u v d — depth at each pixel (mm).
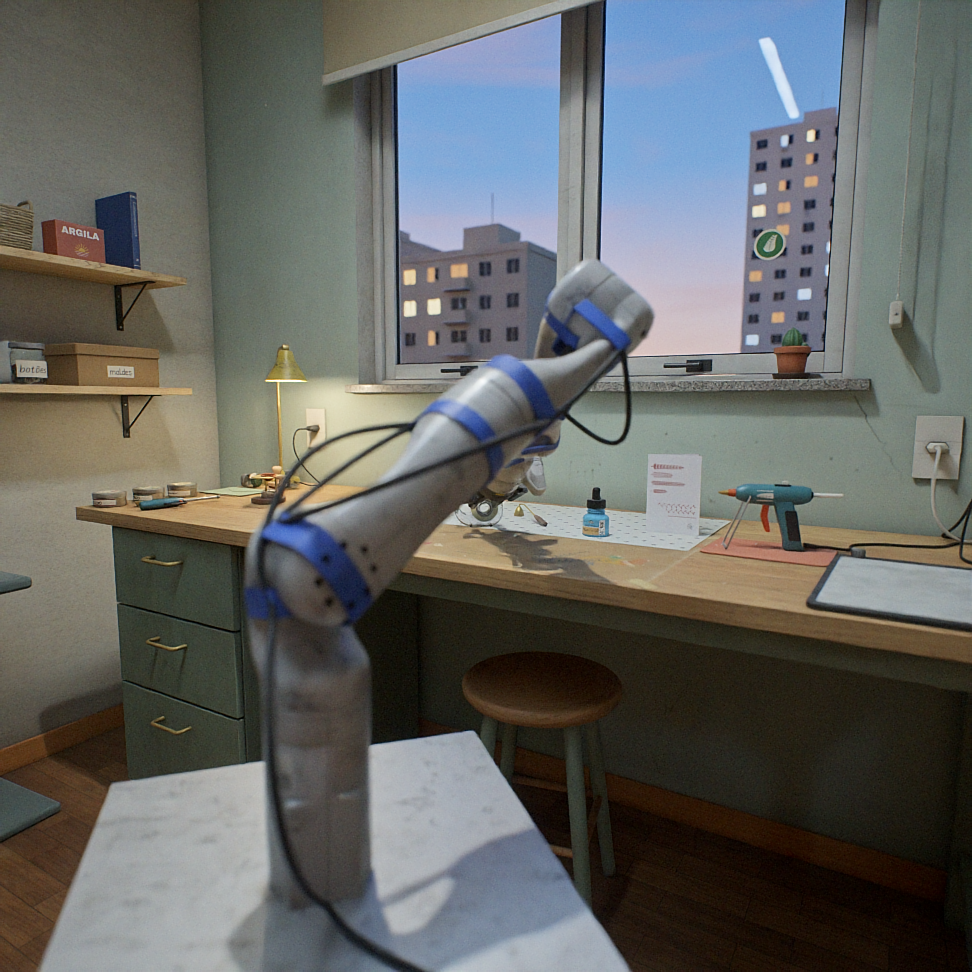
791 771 1535
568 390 693
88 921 564
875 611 822
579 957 530
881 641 809
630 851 1562
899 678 845
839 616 831
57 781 1840
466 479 620
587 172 1720
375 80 1996
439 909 579
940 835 1399
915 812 1418
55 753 1985
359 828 585
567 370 687
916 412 1344
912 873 1422
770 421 1480
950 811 1385
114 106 2016
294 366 1911
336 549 539
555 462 1750
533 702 1246
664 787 1692
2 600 1849
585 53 1688
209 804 729
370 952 529
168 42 2145
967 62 1247
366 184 2022
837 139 1450
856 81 1412
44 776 1864
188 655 1521
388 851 654
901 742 1417
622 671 1716
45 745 1959
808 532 1372
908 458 1358
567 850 1258
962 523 1324
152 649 1588
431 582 1196
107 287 2034
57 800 1752
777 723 1539
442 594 1187
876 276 1354
